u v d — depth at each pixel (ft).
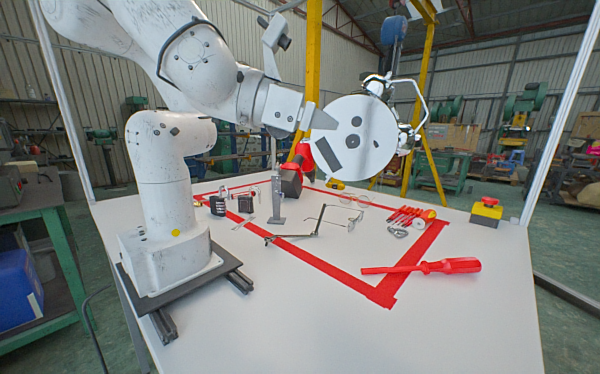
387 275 1.464
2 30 10.381
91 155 13.570
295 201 2.842
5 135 6.031
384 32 6.082
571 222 9.542
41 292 4.336
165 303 1.119
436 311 1.187
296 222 2.238
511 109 24.080
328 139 0.990
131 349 4.008
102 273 6.005
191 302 1.228
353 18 28.794
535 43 25.921
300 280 1.410
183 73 0.754
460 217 2.405
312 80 4.101
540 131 26.919
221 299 1.251
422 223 2.073
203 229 1.350
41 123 11.853
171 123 1.136
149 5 0.725
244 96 0.903
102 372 3.636
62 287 4.696
